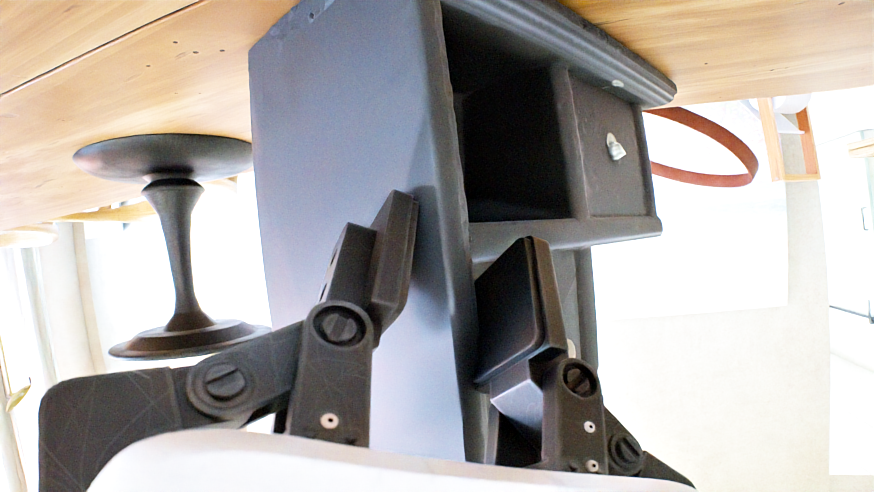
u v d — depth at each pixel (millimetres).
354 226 102
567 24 164
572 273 186
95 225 2742
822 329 1610
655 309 1794
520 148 203
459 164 116
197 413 63
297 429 60
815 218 1602
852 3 162
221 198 907
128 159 284
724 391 1745
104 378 59
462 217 114
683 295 1749
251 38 169
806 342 1633
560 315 98
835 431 2827
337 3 128
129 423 57
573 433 79
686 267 1723
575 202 188
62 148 268
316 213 146
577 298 190
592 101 214
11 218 512
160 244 2638
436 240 107
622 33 192
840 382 3660
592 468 74
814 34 191
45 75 166
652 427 1845
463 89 216
